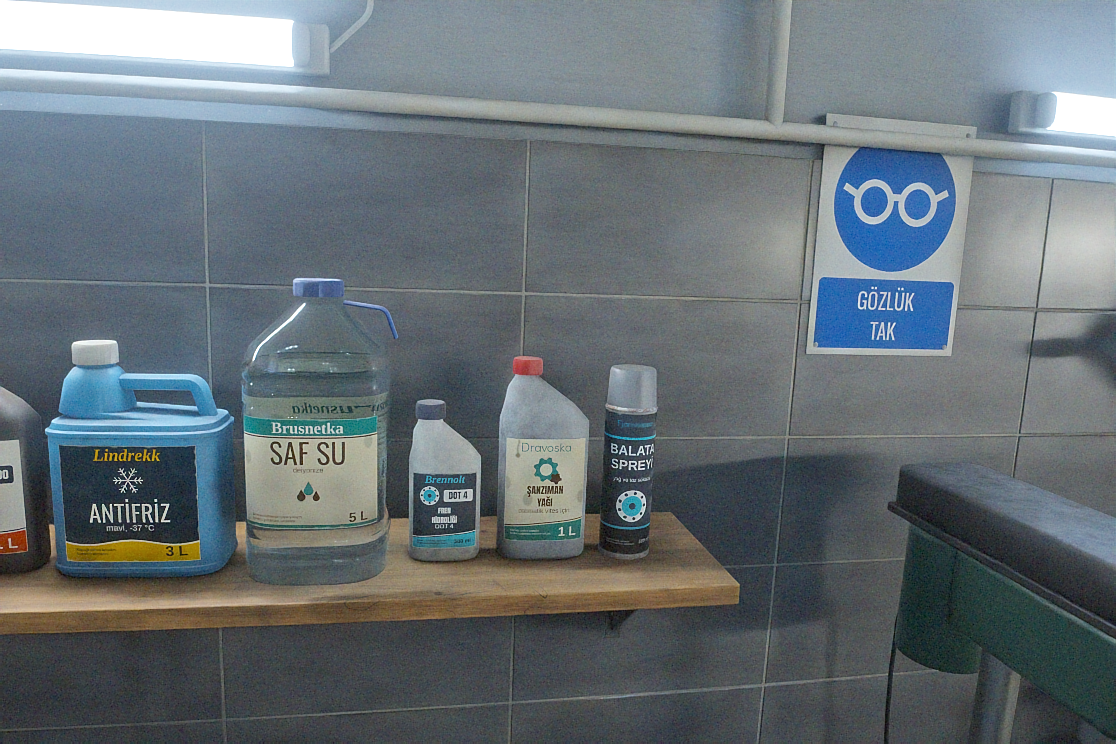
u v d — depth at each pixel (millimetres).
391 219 998
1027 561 828
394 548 935
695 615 1173
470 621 1109
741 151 1078
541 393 888
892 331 1151
